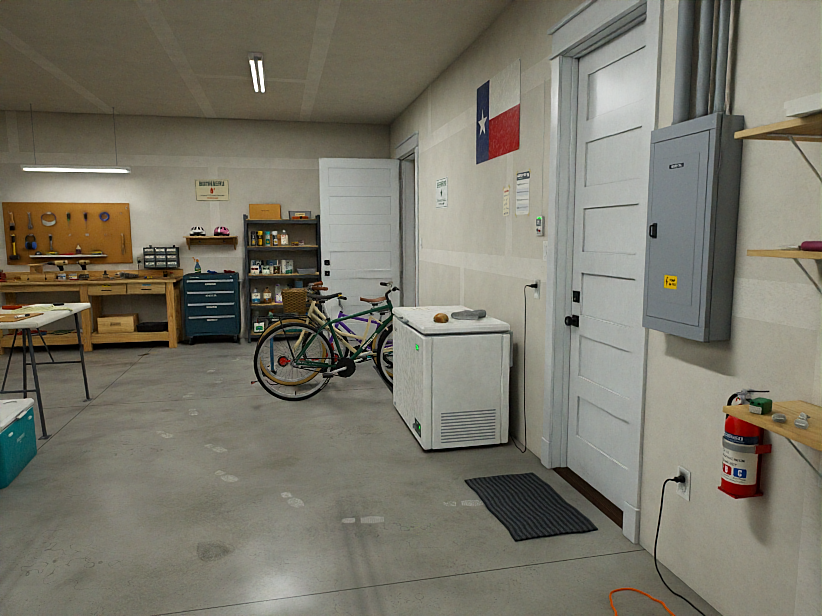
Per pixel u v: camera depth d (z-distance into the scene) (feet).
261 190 26.955
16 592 7.935
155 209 26.072
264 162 26.835
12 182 24.731
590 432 11.168
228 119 26.280
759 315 6.683
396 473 11.839
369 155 27.830
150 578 8.247
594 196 10.681
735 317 7.038
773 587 6.611
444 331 12.591
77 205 25.299
